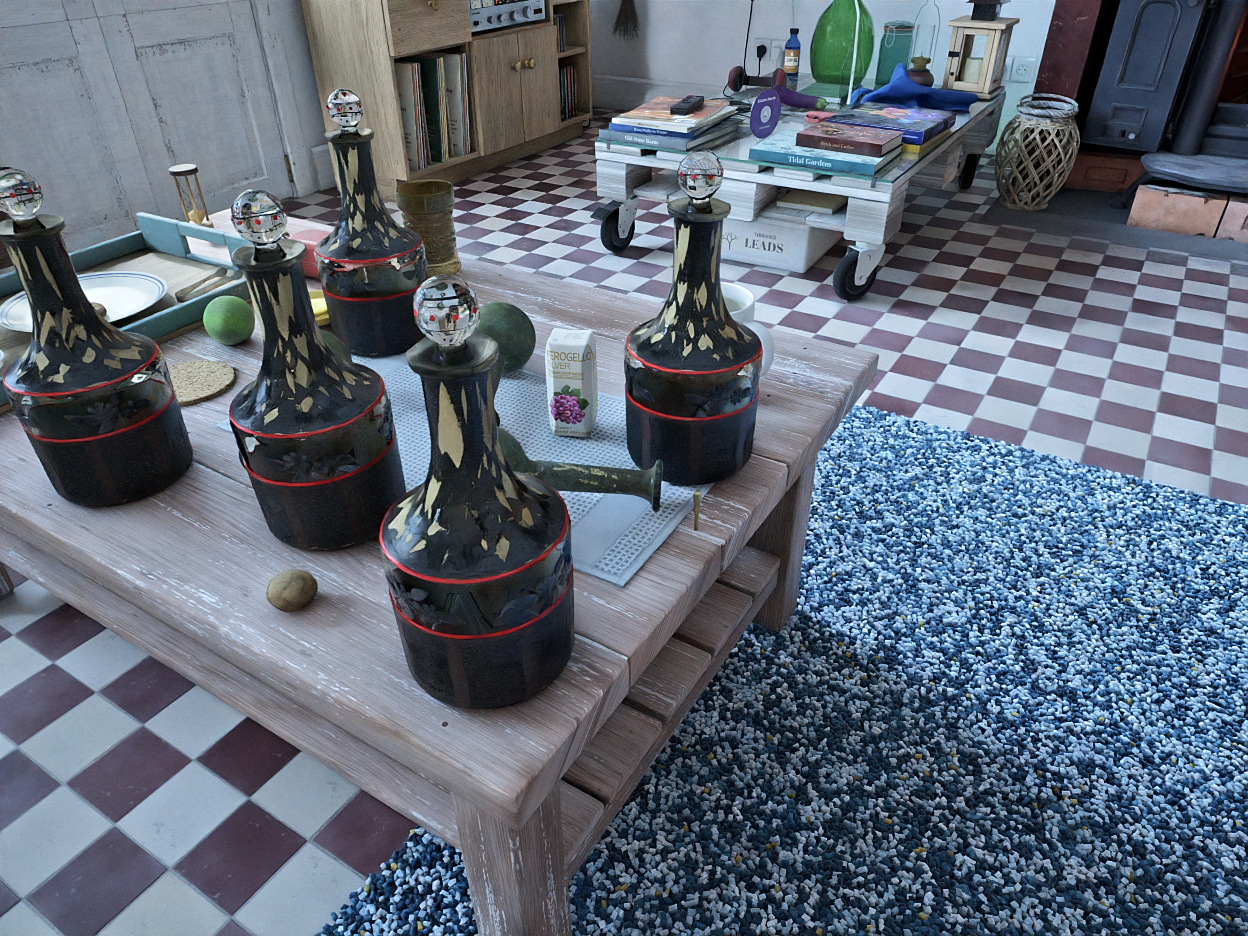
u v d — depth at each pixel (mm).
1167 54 2471
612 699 601
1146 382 1772
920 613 1203
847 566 1288
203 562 701
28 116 2172
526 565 512
